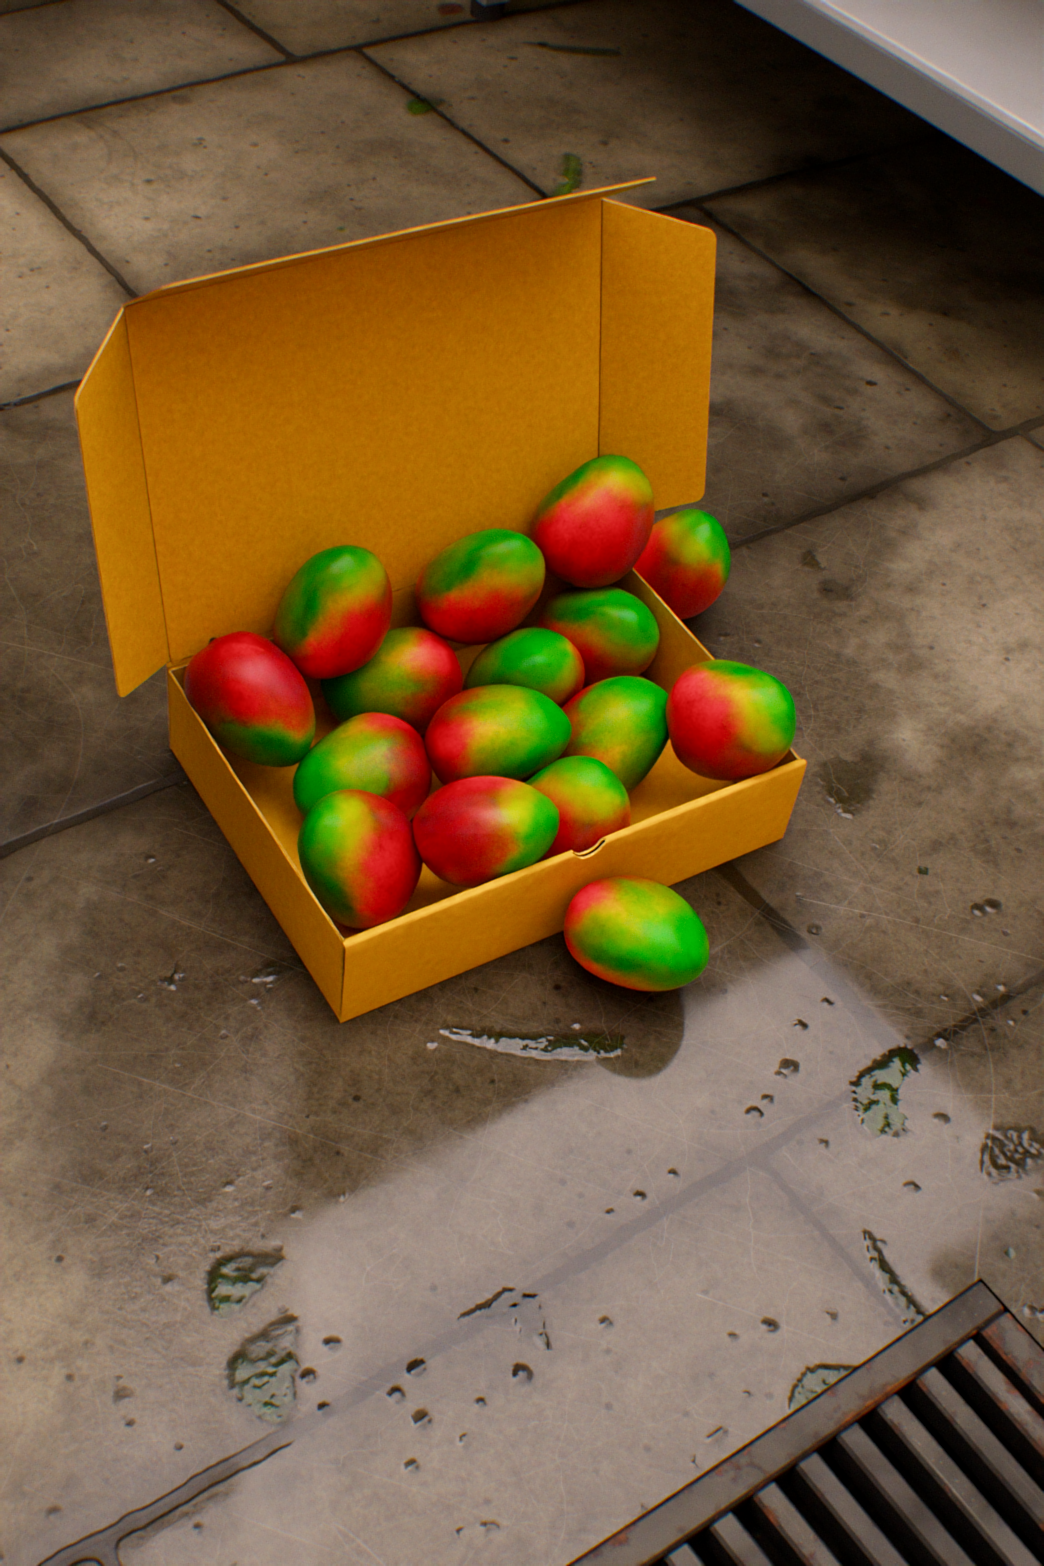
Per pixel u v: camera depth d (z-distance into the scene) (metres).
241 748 1.110
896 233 1.721
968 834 1.207
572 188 1.711
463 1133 1.019
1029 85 1.466
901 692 1.291
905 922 1.151
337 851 1.045
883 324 1.609
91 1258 0.944
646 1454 0.903
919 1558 0.894
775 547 1.383
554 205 1.078
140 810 1.150
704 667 1.127
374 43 1.879
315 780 1.109
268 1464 0.880
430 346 1.110
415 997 1.077
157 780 1.168
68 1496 0.858
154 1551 0.845
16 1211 0.957
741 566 1.364
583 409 1.198
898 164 1.817
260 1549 0.851
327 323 1.065
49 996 1.050
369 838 1.052
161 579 1.096
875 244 1.702
